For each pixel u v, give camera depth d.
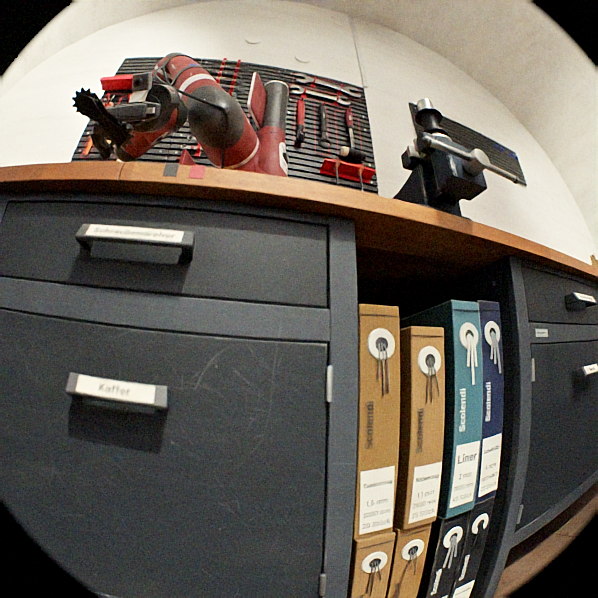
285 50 1.512
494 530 0.449
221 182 0.408
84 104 0.337
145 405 0.311
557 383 0.546
